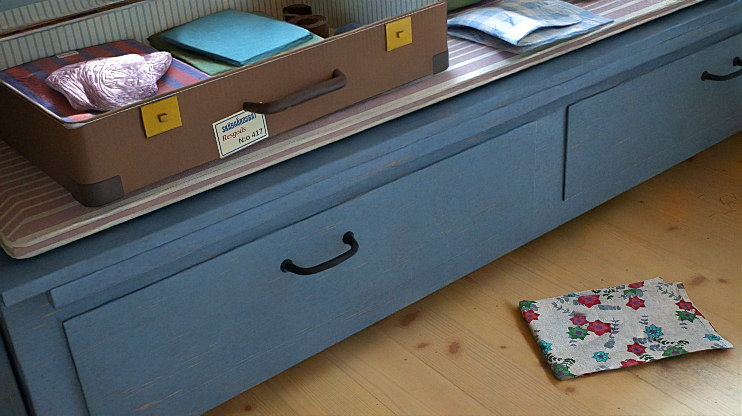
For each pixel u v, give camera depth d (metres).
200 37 1.338
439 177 1.391
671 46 1.614
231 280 1.207
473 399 1.428
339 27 1.527
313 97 1.136
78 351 1.097
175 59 1.288
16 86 1.205
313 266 1.292
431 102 1.323
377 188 1.317
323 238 1.284
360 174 1.251
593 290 1.653
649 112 1.691
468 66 1.380
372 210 1.326
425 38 1.288
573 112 1.544
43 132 1.049
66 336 1.080
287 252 1.251
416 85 1.326
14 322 1.036
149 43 1.427
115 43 1.353
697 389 1.414
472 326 1.595
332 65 1.190
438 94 1.329
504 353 1.524
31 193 1.083
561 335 1.538
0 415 1.103
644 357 1.470
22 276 1.009
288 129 1.179
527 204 1.557
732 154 2.107
